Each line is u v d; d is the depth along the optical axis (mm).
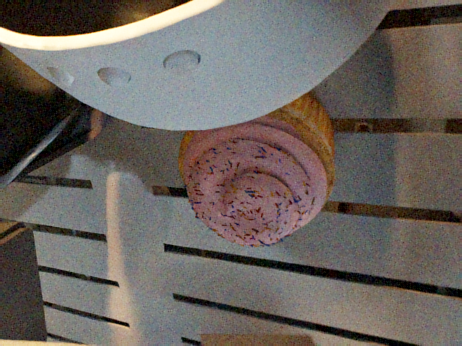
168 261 305
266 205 180
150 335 359
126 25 87
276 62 97
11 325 99
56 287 386
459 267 214
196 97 105
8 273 99
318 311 268
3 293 96
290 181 179
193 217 274
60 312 404
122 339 381
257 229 189
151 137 257
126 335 375
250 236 193
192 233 281
